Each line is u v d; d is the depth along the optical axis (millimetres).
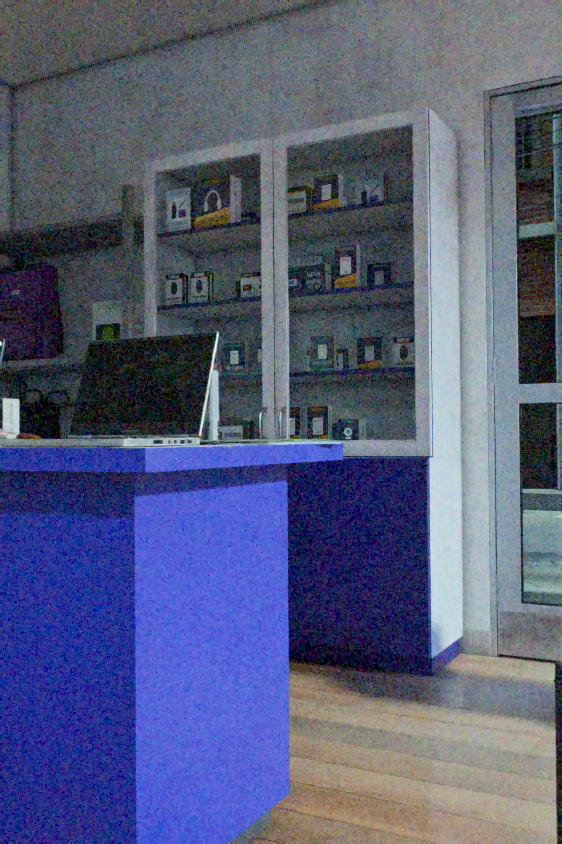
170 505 1418
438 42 3227
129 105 3922
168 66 3820
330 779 2001
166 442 1391
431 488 2842
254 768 1652
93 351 1662
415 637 2822
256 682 1664
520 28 3082
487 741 2242
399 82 3299
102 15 3556
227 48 3674
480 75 3149
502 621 3096
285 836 1716
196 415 1495
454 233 3129
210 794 1512
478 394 3138
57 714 1403
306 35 3493
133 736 1329
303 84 3497
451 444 3053
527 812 1816
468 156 3167
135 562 1333
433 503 2859
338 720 2418
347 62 3405
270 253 3147
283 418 3112
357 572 2923
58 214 4118
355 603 2925
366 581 2907
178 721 1429
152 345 1597
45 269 3849
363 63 3372
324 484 2986
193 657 1471
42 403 3751
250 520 1653
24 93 4235
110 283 3961
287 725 1776
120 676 1342
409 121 2898
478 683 2766
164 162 3380
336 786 1960
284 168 3124
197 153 3306
